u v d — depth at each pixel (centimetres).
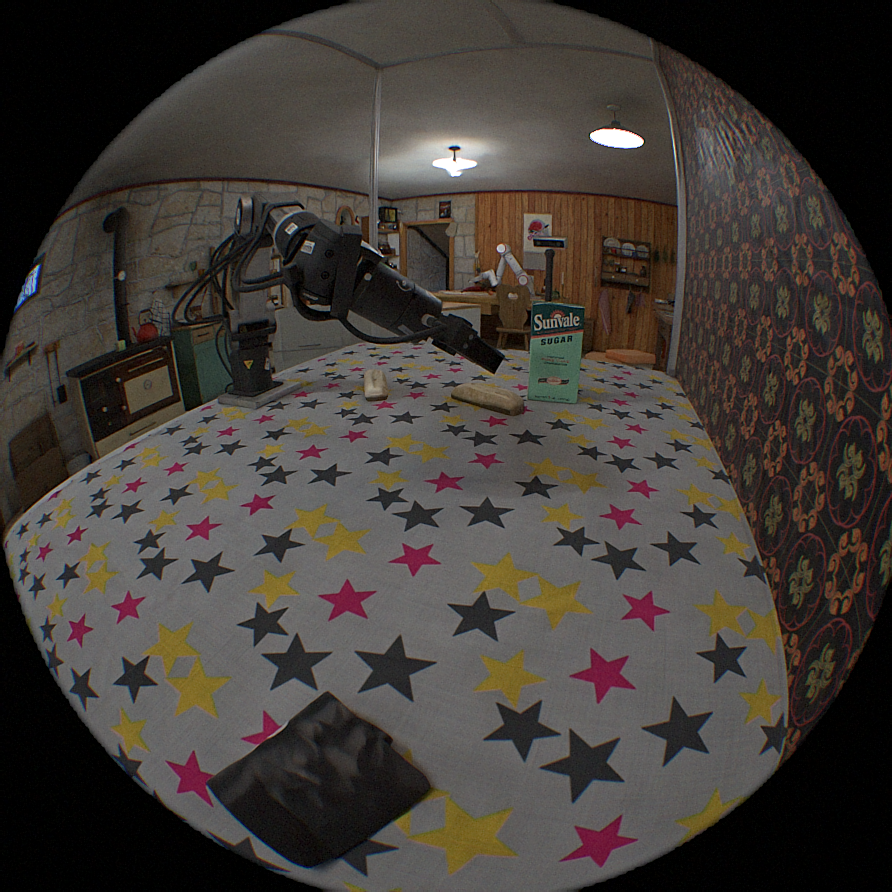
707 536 33.4
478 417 61.8
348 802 12.8
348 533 35.5
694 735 15.4
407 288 36.2
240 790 10.9
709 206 51.8
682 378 81.8
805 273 21.5
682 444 53.3
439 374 84.6
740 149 28.1
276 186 337.4
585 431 57.2
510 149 282.8
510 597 28.5
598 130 160.0
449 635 25.2
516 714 19.3
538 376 67.0
